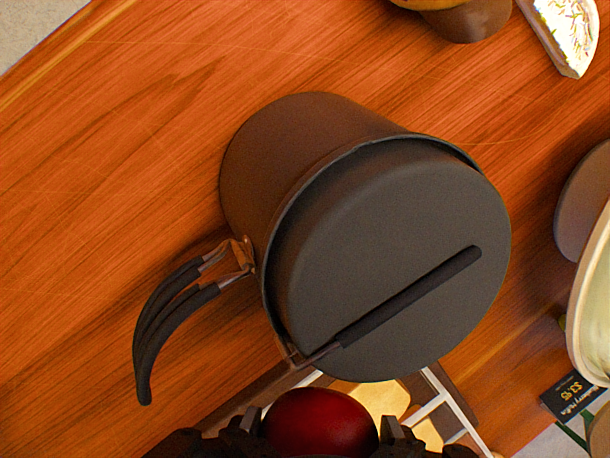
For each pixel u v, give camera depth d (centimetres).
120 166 29.3
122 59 26.7
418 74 33.5
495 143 38.4
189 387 38.2
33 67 25.2
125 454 39.0
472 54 34.3
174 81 28.3
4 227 28.2
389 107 33.9
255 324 37.8
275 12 28.6
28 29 99.3
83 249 30.6
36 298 30.8
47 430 35.4
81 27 25.3
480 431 56.0
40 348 32.4
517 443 60.9
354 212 19.6
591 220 43.8
